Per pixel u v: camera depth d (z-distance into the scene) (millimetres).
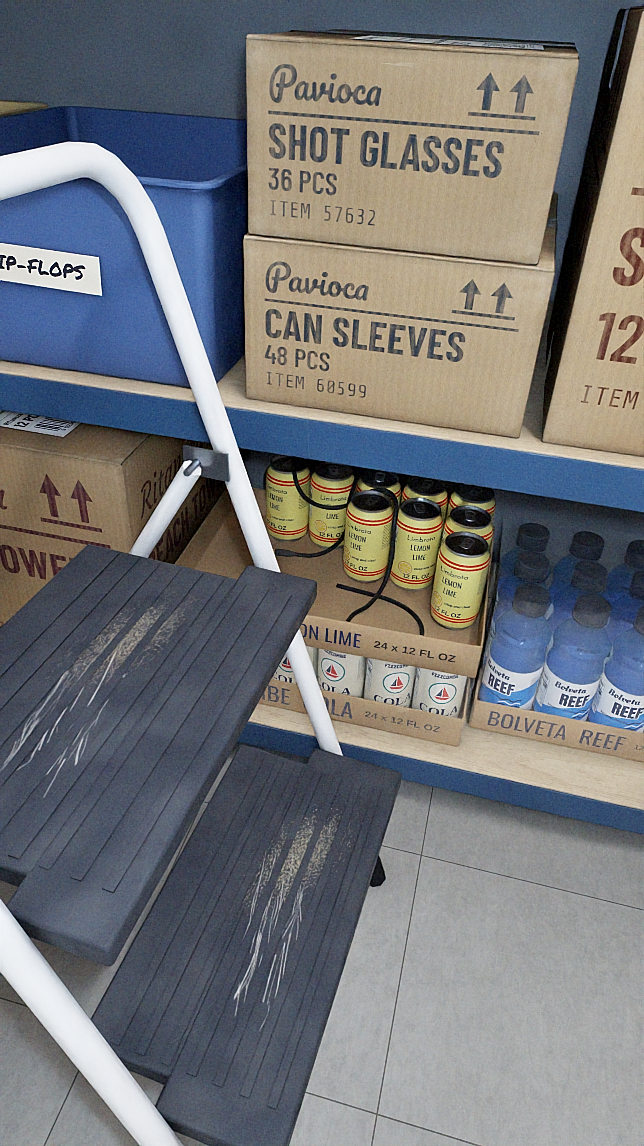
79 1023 476
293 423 774
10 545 1005
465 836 1039
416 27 973
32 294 789
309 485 1130
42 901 455
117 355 807
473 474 757
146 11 1037
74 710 577
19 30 1089
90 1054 485
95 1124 758
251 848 750
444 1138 760
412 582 1068
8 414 971
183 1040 610
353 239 680
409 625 1027
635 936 936
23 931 443
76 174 512
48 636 642
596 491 735
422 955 906
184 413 799
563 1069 815
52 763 535
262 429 787
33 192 723
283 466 1117
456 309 693
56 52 1093
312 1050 608
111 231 727
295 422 773
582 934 935
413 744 1034
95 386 811
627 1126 775
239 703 590
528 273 661
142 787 524
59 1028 466
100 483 908
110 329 791
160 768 537
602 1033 845
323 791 808
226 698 592
